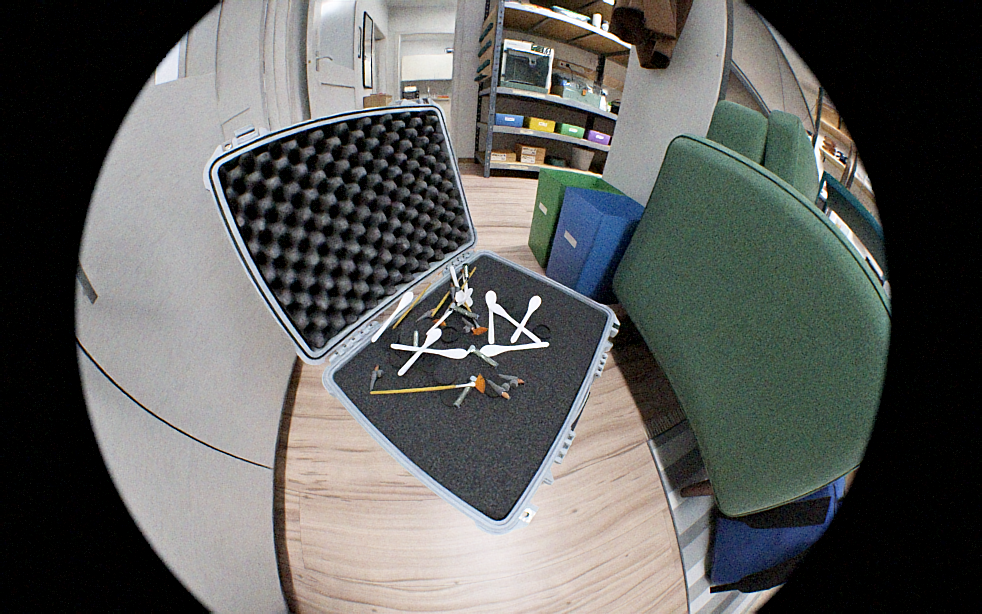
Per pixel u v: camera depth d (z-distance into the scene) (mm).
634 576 208
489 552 287
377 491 351
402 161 401
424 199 492
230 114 493
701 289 303
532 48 955
